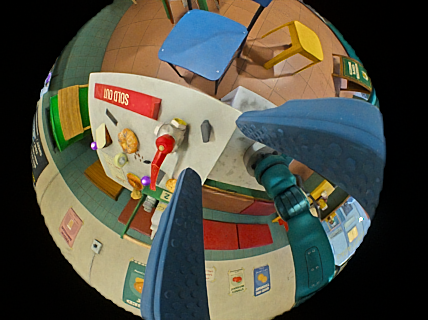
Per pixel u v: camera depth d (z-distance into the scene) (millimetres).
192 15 164
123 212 591
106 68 514
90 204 427
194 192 50
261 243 784
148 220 667
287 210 124
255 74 639
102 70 509
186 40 263
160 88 172
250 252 703
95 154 861
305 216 91
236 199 859
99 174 664
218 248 670
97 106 181
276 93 700
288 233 95
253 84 693
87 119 417
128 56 509
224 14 293
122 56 487
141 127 226
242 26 195
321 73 395
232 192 889
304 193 119
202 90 766
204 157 266
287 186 159
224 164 346
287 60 482
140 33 362
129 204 687
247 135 57
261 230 961
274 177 186
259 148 253
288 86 633
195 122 214
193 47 287
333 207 544
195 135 232
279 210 140
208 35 247
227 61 321
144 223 624
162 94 180
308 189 1210
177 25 202
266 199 971
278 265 501
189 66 343
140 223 605
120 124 221
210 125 216
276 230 1040
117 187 710
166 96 183
